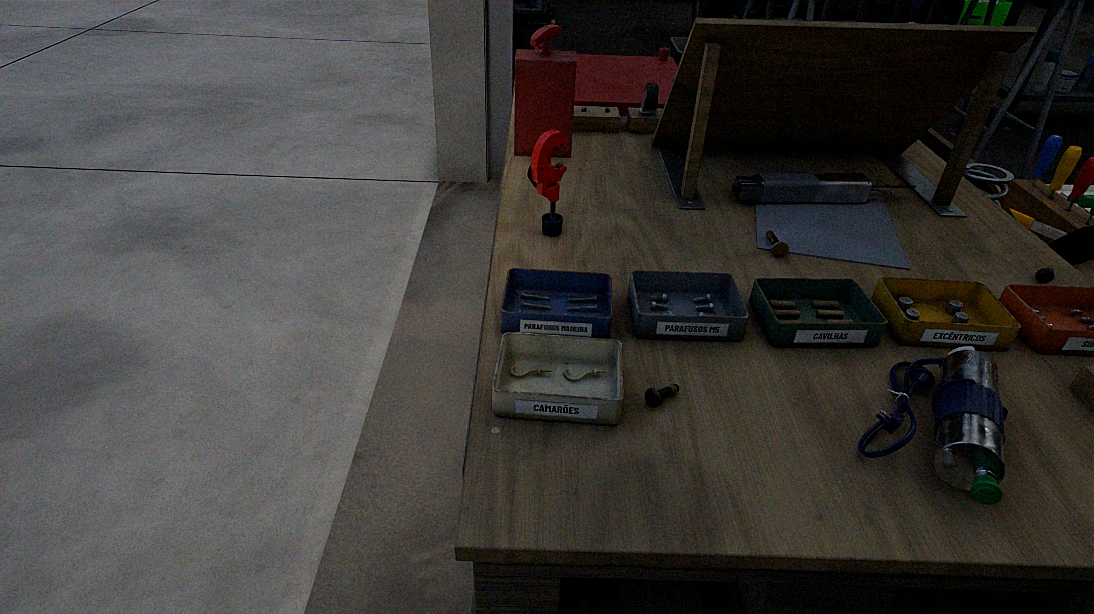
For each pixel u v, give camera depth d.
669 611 0.831
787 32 0.939
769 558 0.544
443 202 2.679
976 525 0.575
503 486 0.591
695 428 0.657
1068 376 0.742
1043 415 0.690
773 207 1.053
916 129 1.175
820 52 0.979
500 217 1.002
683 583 0.863
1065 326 0.814
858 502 0.590
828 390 0.709
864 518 0.577
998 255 0.955
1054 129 3.584
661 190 1.097
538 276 0.824
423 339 1.958
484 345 0.752
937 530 0.570
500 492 0.586
